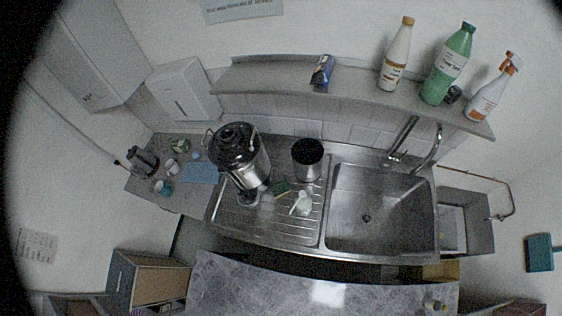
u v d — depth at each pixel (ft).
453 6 0.722
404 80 1.567
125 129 2.787
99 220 2.218
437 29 0.993
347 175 3.433
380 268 4.726
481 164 2.497
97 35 0.690
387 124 2.363
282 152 3.211
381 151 2.950
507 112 1.344
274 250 5.098
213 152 1.900
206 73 1.965
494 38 0.742
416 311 2.051
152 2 0.876
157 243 4.209
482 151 2.193
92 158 1.993
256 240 2.479
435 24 0.958
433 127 2.135
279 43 1.557
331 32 1.364
